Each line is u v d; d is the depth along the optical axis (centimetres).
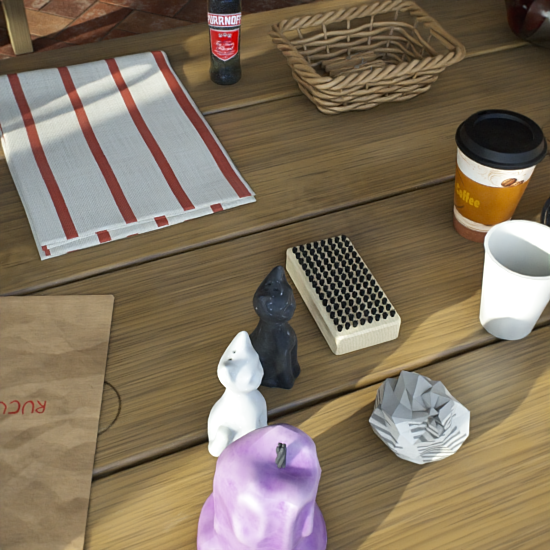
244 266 80.6
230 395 61.4
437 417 62.2
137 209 85.1
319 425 67.5
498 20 117.5
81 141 93.5
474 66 108.3
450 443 63.4
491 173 76.6
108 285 78.3
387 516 61.9
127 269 79.9
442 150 94.9
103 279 78.8
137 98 100.0
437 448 63.3
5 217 84.8
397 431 62.6
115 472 65.0
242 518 51.6
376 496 63.0
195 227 84.5
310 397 69.6
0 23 268.0
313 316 75.7
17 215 85.1
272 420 67.9
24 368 70.7
